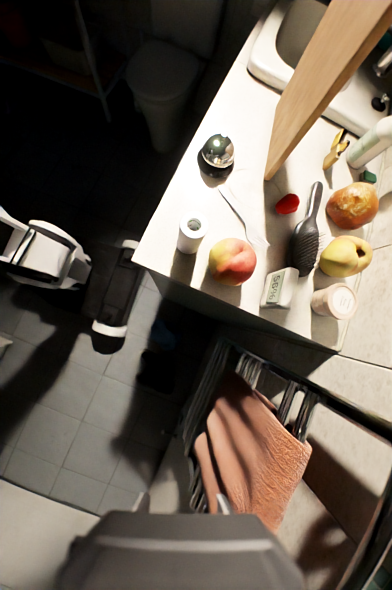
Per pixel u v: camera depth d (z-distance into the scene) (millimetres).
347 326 330
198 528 79
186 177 328
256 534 74
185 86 829
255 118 362
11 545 675
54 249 479
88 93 1072
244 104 363
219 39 898
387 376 240
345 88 401
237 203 334
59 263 507
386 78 403
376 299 300
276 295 269
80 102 1170
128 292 944
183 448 831
